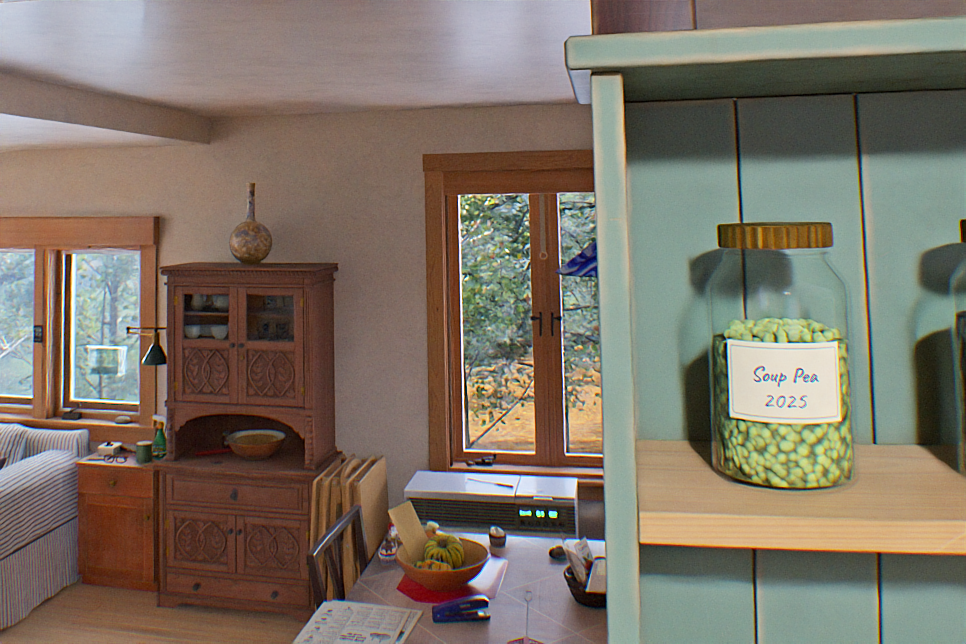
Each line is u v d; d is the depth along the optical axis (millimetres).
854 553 681
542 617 2616
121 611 4353
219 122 5073
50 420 5083
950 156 697
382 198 4812
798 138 725
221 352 4536
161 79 3567
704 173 739
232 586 4348
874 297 699
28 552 4360
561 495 4027
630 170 753
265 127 5007
